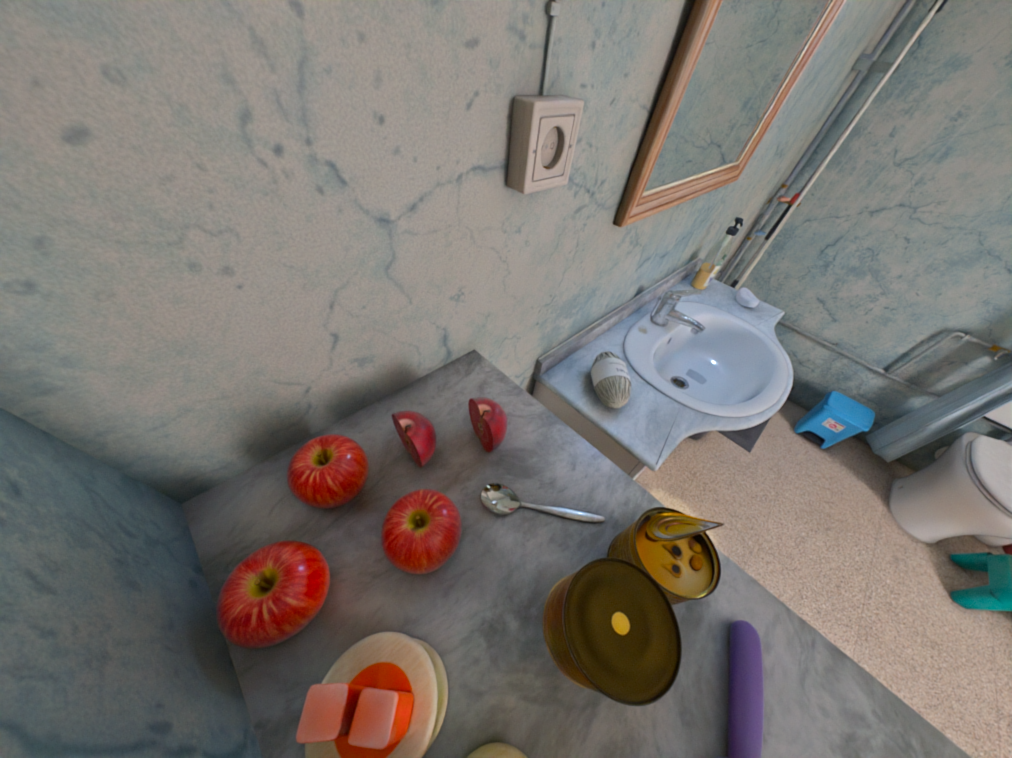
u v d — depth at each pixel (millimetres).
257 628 237
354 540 341
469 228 392
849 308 1655
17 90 157
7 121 160
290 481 315
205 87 194
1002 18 1072
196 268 241
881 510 1599
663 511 323
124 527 251
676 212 809
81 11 156
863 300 1605
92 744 151
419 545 280
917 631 1266
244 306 277
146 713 181
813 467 1731
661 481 1589
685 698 283
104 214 197
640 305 1009
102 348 232
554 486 402
